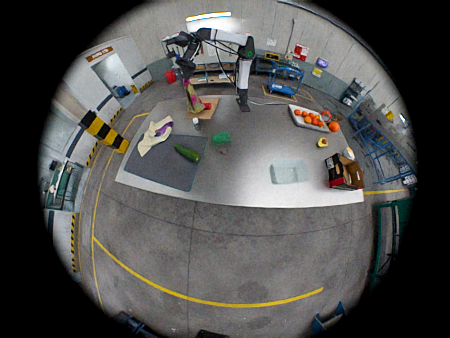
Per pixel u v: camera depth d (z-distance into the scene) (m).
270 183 0.445
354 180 0.384
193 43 0.217
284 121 0.601
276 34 1.384
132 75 2.063
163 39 1.401
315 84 2.720
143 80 2.717
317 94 2.597
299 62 2.123
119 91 2.803
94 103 1.165
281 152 0.506
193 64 0.301
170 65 2.726
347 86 1.910
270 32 1.371
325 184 0.429
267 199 0.419
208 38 0.208
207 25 1.310
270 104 0.670
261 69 2.634
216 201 0.422
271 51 2.071
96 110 1.328
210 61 1.528
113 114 2.028
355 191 0.392
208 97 0.723
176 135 0.565
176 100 0.742
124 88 2.959
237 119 0.603
